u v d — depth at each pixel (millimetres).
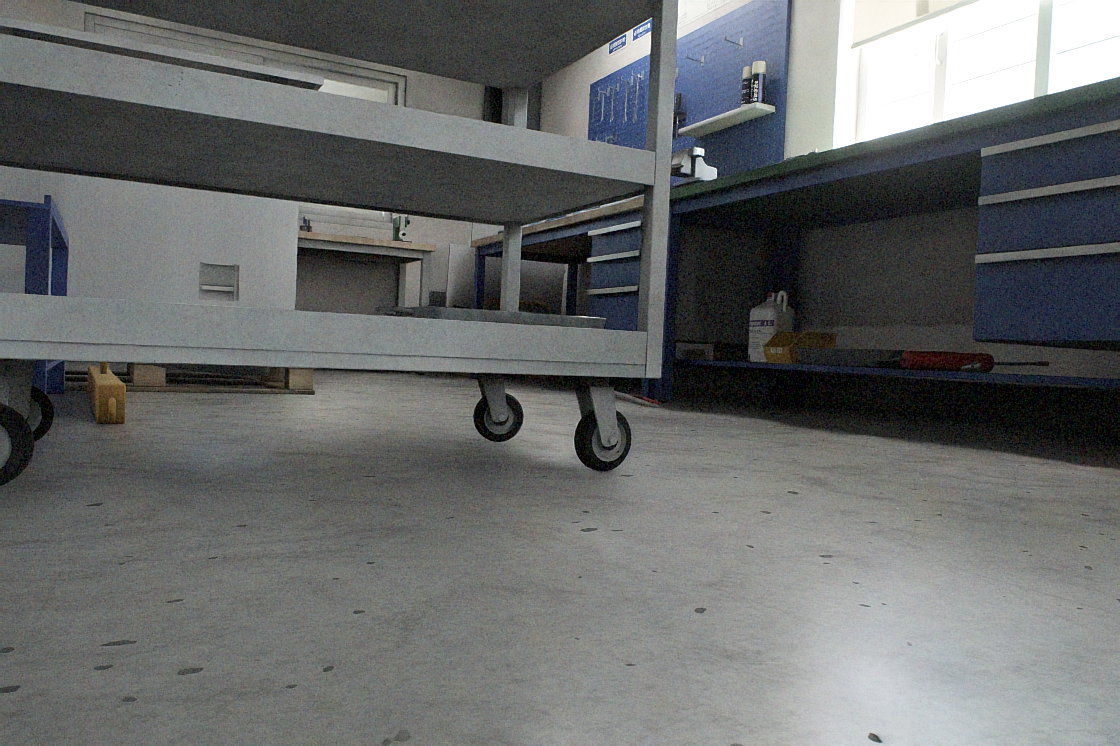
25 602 566
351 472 1202
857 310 3489
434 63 1607
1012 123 2133
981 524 1013
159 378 2721
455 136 1124
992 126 2167
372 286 5962
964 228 3063
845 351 2864
